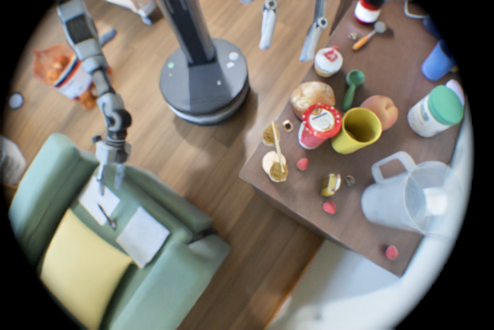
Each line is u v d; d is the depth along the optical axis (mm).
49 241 786
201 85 1132
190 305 527
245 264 1092
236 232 1145
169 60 1213
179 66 1190
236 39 1514
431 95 377
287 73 1378
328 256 845
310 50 308
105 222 771
